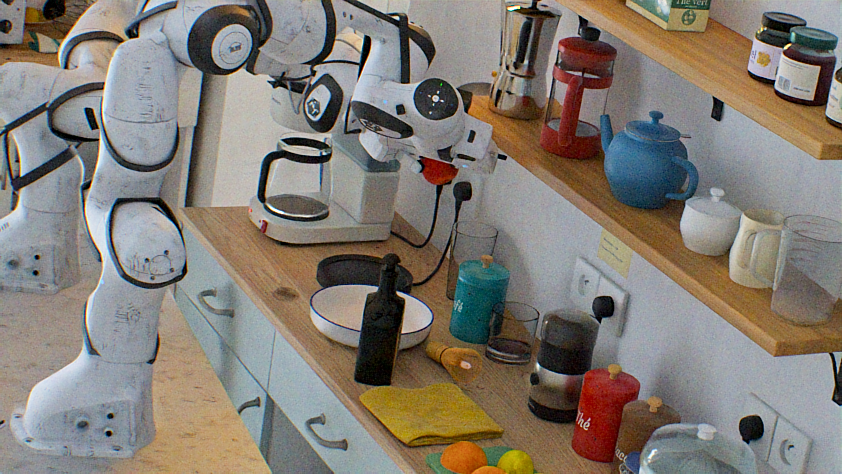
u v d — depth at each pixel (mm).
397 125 3224
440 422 3308
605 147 3286
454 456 3175
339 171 4084
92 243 3019
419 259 4018
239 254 3872
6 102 3496
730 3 3226
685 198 3174
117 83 2899
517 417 3417
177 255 2941
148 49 2901
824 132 2751
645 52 3058
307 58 3079
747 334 2846
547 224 3725
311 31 3052
